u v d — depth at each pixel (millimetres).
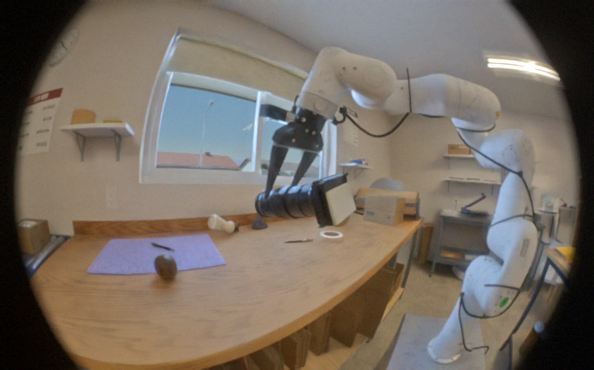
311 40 1150
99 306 132
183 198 781
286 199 321
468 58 718
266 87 1109
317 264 561
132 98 520
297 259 597
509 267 113
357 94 258
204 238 704
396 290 1311
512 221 145
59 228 233
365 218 1243
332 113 283
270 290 397
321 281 451
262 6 741
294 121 306
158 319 203
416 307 1172
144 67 516
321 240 812
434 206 2140
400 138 2553
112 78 397
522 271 85
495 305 110
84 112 267
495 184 1343
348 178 1755
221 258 539
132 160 580
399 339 331
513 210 154
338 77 242
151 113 670
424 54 979
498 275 133
